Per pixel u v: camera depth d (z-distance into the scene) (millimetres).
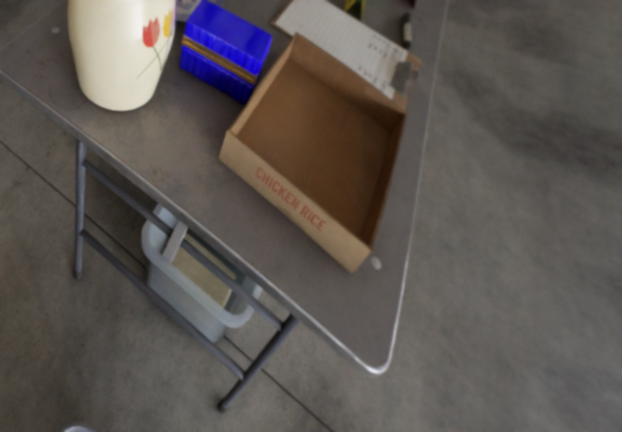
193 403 1145
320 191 555
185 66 666
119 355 1207
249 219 527
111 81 555
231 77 622
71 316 1260
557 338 1291
